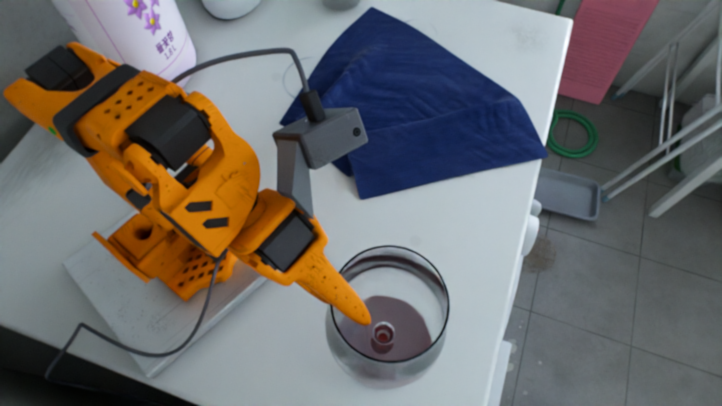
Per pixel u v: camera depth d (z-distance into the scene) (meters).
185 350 0.446
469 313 0.465
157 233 0.405
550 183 1.679
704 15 1.483
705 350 1.428
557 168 1.710
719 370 1.403
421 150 0.543
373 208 0.515
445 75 0.600
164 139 0.257
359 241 0.498
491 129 0.562
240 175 0.282
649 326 1.458
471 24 0.642
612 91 1.873
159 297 0.453
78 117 0.285
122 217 0.508
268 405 0.426
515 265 0.488
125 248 0.400
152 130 0.261
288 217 0.289
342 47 0.619
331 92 0.558
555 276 1.527
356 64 0.584
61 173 0.531
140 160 0.253
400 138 0.546
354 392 0.431
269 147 0.550
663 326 1.459
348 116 0.283
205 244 0.274
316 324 0.458
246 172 0.286
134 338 0.436
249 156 0.289
